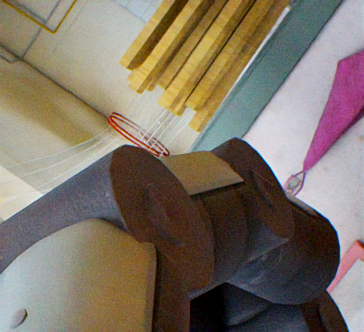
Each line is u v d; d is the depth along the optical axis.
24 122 8.239
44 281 0.089
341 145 1.820
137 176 0.099
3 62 9.788
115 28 10.170
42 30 10.317
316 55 1.779
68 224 0.096
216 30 0.326
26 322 0.086
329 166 1.836
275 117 1.828
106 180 0.095
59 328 0.083
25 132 7.985
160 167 0.104
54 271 0.089
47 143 8.098
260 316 0.155
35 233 0.099
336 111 1.759
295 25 1.756
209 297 0.156
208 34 0.328
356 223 1.858
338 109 1.756
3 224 0.105
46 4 10.225
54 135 8.463
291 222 0.132
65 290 0.086
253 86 1.805
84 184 0.097
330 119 1.768
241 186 0.121
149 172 0.102
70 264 0.089
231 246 0.115
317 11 1.741
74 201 0.097
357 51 1.762
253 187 0.126
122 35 10.179
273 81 1.795
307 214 0.140
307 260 0.139
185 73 0.332
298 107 1.814
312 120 1.816
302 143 1.833
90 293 0.085
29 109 8.733
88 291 0.085
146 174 0.101
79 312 0.083
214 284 0.118
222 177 0.119
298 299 0.145
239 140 0.131
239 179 0.122
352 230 1.863
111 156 0.097
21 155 7.358
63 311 0.084
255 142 1.849
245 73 1.881
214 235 0.110
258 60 1.800
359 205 1.847
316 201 1.860
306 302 0.152
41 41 10.354
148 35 0.347
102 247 0.090
